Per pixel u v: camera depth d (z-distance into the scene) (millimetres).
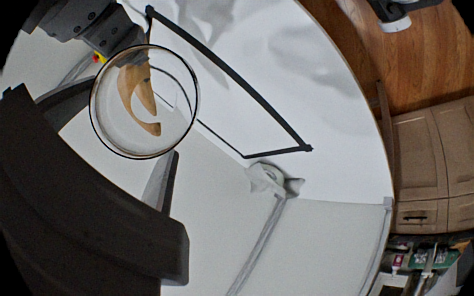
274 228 806
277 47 217
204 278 601
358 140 288
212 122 550
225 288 644
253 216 791
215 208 691
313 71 223
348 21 529
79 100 52
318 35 167
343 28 584
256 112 392
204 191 675
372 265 306
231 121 486
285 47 211
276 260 650
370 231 412
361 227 453
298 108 312
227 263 677
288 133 401
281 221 803
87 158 417
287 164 549
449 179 257
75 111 54
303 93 273
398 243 385
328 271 435
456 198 185
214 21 213
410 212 405
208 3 181
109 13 71
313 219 660
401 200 476
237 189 761
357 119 249
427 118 473
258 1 157
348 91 216
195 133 683
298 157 474
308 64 217
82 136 408
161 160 101
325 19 596
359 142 291
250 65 275
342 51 711
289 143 436
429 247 255
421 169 440
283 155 510
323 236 562
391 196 364
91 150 430
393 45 460
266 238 780
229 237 705
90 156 426
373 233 397
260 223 808
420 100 557
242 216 757
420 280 212
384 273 560
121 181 493
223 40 246
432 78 383
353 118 254
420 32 257
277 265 625
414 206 396
